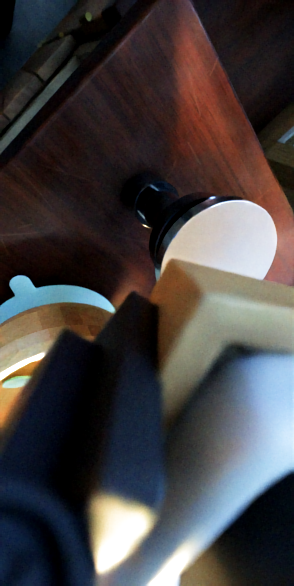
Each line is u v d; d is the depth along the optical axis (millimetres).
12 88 606
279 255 310
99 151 195
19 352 175
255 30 316
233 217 126
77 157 193
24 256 216
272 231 137
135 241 241
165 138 205
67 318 197
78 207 210
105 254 238
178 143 210
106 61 171
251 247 138
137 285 267
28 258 218
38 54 670
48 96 451
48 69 449
